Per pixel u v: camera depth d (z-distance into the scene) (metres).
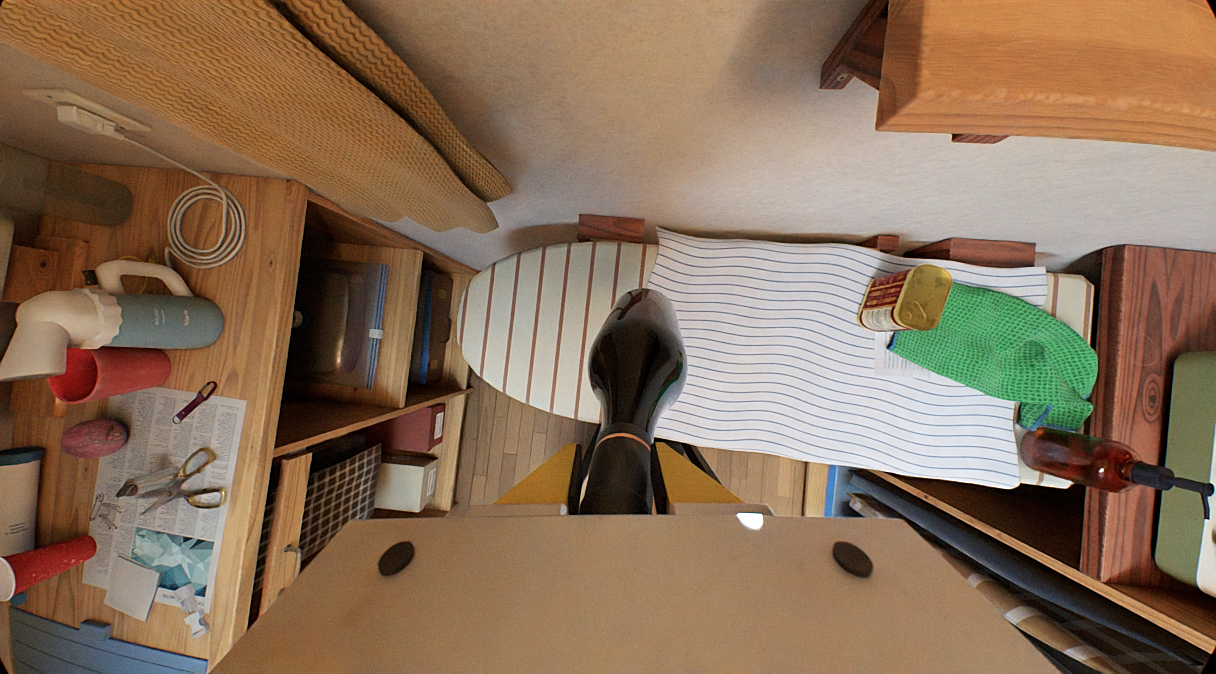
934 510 0.900
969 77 0.112
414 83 0.244
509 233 0.827
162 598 0.626
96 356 0.545
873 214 0.526
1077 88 0.109
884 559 0.062
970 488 0.907
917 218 0.527
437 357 1.373
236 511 0.621
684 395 0.575
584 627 0.052
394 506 1.313
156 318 0.549
